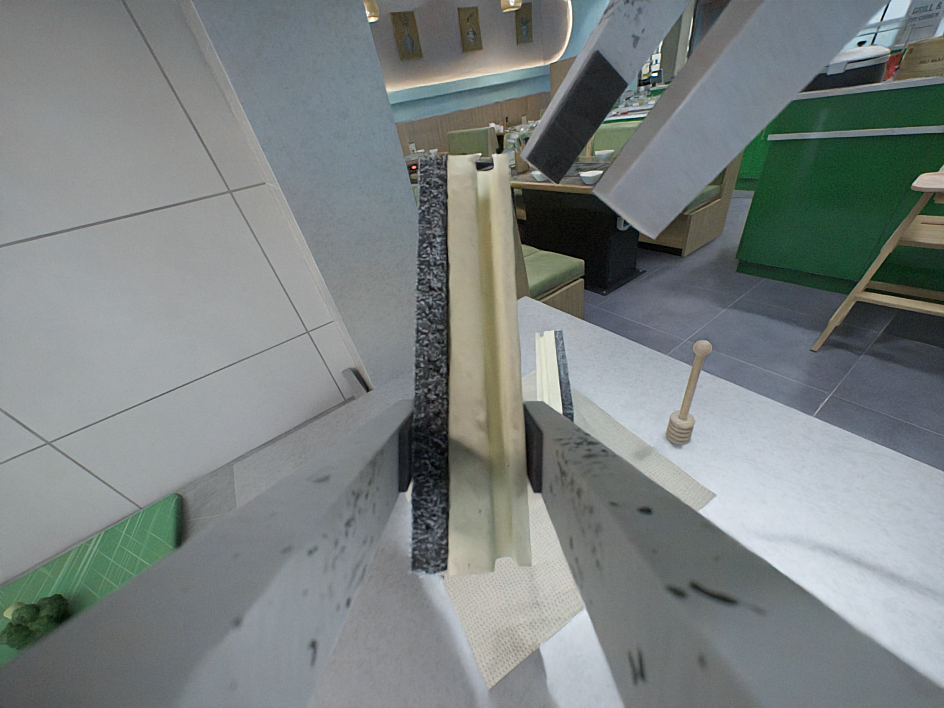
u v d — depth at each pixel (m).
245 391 0.500
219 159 0.386
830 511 0.253
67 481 0.424
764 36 0.051
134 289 0.388
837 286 1.971
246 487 0.361
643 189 0.063
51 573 0.403
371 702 0.211
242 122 0.340
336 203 0.342
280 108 0.290
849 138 1.676
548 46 6.446
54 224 0.337
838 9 0.050
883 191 1.666
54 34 0.297
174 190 0.375
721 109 0.056
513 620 0.231
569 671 0.207
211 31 0.252
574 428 0.075
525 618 0.231
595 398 0.379
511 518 0.079
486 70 5.978
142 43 0.325
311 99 0.299
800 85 0.055
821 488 0.266
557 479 0.062
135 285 0.388
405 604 0.250
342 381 0.584
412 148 5.414
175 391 0.450
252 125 0.284
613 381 0.396
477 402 0.083
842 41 0.052
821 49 0.053
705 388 0.365
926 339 1.597
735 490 0.275
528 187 2.290
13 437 0.381
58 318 0.364
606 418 0.353
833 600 0.214
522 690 0.204
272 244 0.447
